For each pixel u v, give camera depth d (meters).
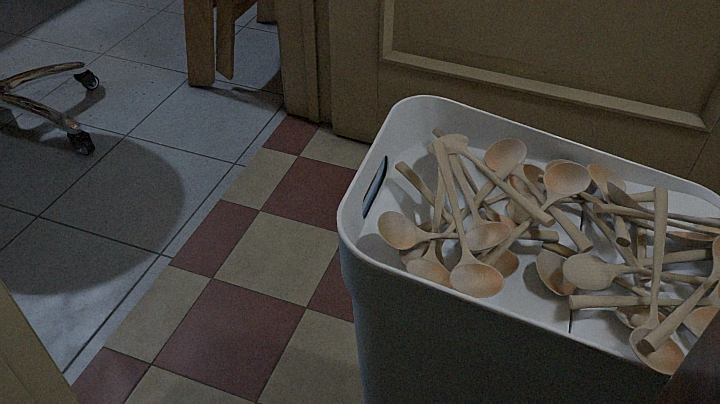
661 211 0.505
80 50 1.775
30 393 0.682
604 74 1.123
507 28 1.138
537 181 0.589
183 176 1.371
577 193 0.550
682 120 1.116
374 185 0.607
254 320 1.086
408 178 0.589
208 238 1.232
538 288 0.520
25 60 1.729
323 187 1.349
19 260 1.184
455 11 1.156
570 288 0.515
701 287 0.496
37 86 1.633
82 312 1.096
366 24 1.244
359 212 0.554
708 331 0.229
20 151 1.430
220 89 1.634
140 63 1.726
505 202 0.598
